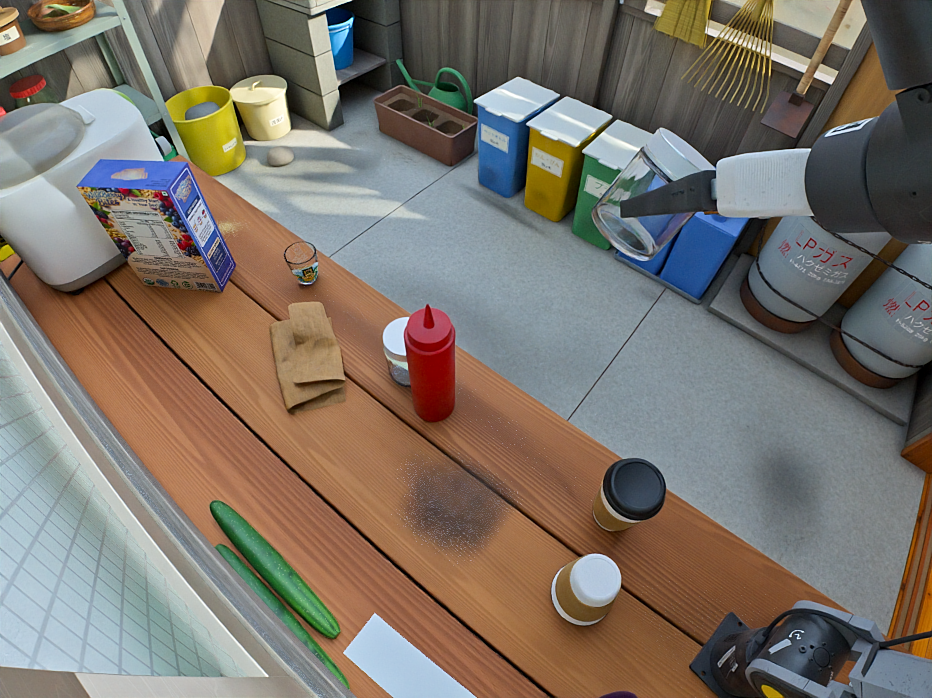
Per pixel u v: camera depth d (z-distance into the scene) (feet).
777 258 5.213
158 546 1.175
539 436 2.072
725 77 5.357
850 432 5.087
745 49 4.897
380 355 2.265
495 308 5.835
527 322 5.738
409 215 6.707
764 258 5.456
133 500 1.335
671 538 1.846
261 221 2.748
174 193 1.952
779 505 4.591
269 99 7.038
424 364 1.697
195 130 6.364
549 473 1.980
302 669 1.268
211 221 2.258
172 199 1.945
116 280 2.451
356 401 2.123
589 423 5.027
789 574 1.773
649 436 4.971
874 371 5.151
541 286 6.072
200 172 2.995
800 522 4.496
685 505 1.924
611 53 6.026
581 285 6.116
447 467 1.974
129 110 2.222
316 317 2.260
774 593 1.732
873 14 0.456
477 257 6.303
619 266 6.343
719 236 5.264
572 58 6.405
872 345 4.994
